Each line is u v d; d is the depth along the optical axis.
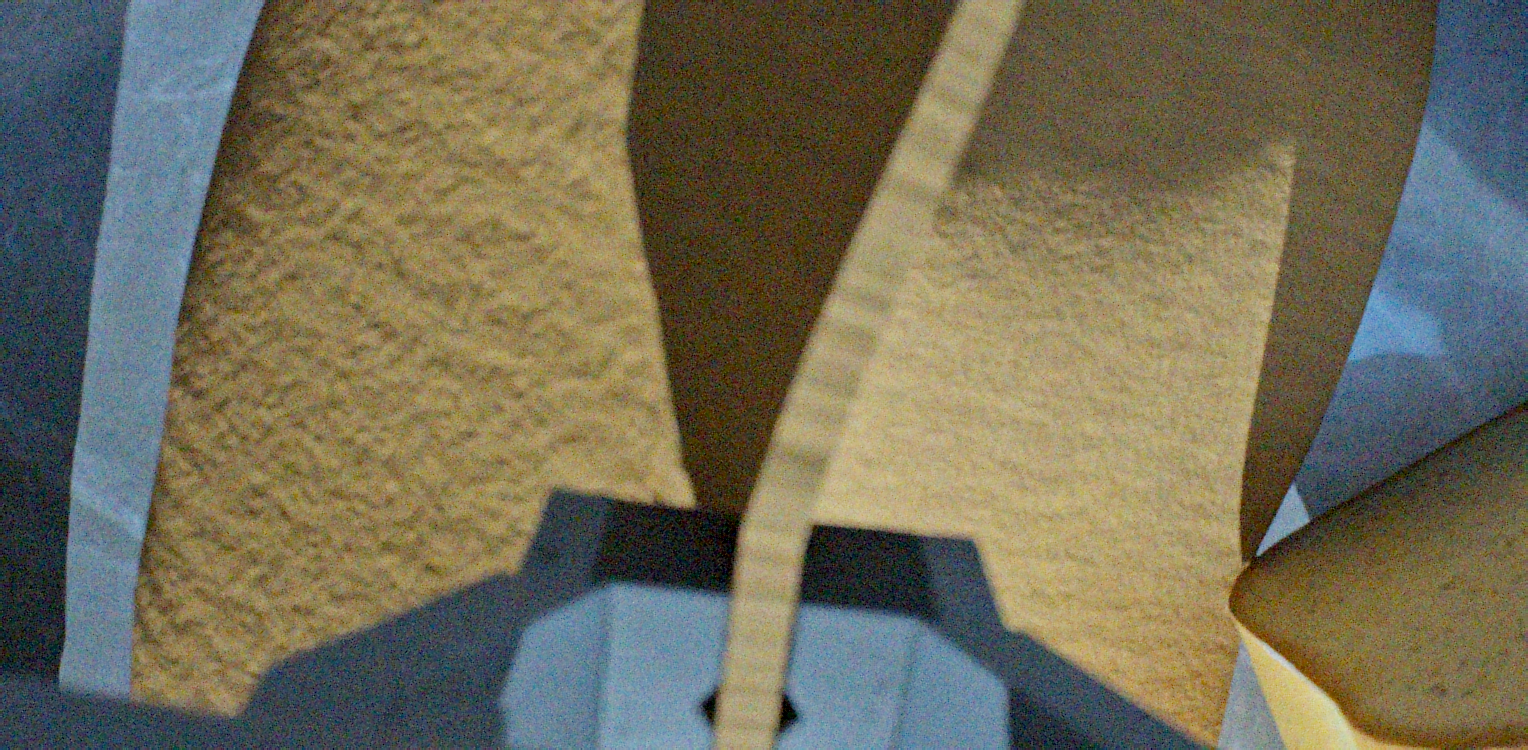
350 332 0.132
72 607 0.234
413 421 0.127
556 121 0.114
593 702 0.086
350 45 0.133
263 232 0.141
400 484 0.129
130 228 0.229
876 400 0.190
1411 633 0.175
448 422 0.125
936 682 0.084
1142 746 0.072
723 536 0.094
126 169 0.228
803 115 0.091
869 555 0.094
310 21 0.138
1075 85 0.196
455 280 0.123
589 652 0.084
